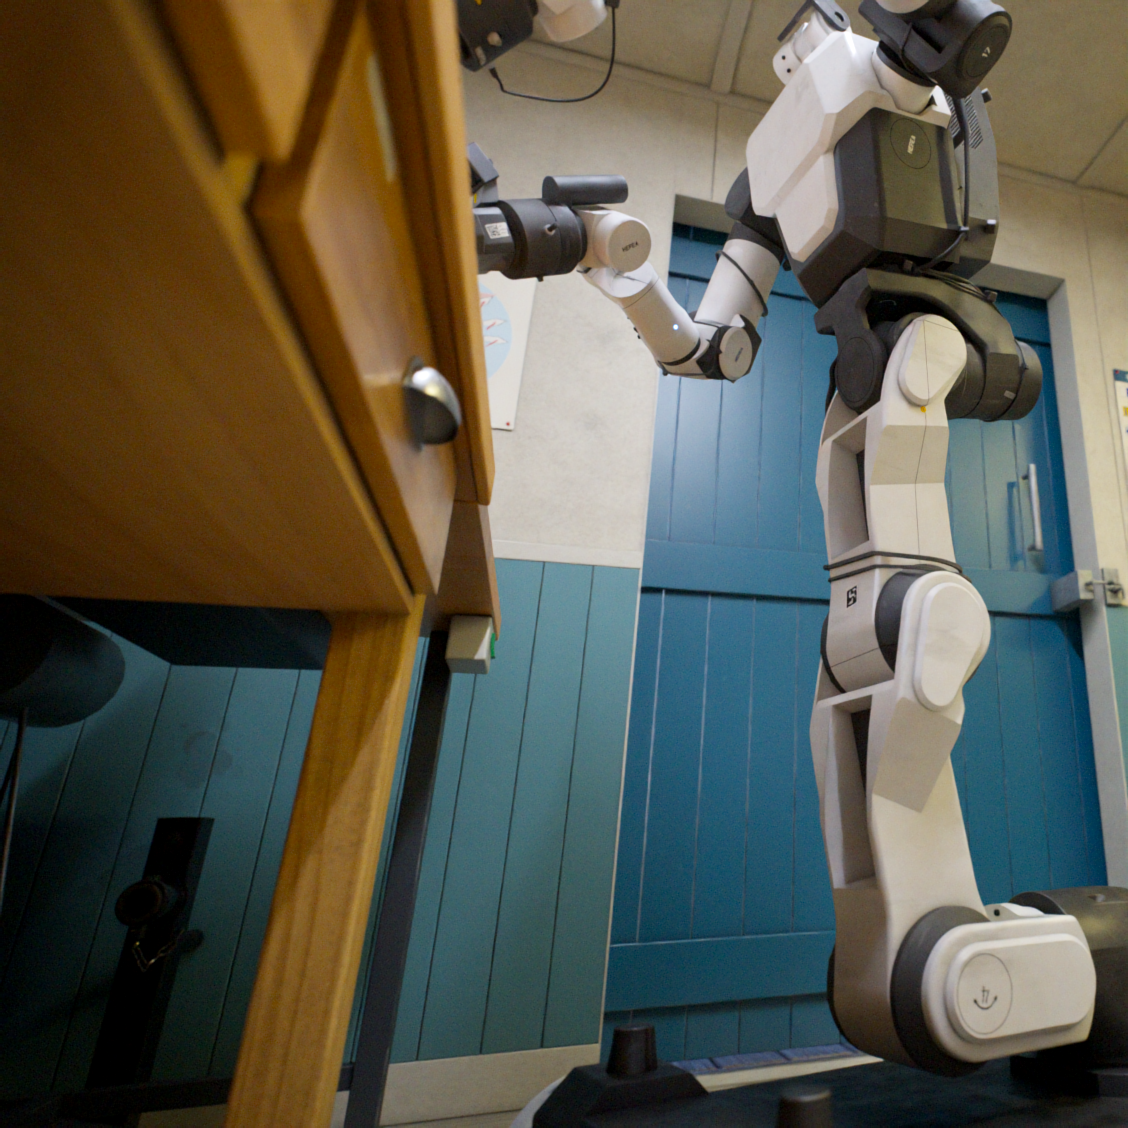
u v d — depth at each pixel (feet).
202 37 0.853
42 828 4.823
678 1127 2.487
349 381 1.468
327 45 1.195
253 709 5.354
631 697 6.653
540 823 5.680
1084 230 9.550
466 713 5.757
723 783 6.666
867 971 2.796
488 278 6.887
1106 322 9.164
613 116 7.884
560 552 6.333
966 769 7.397
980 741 7.532
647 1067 2.843
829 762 3.158
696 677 6.877
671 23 7.733
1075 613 8.274
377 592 2.403
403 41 1.355
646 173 7.790
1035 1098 2.933
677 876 6.326
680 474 7.434
